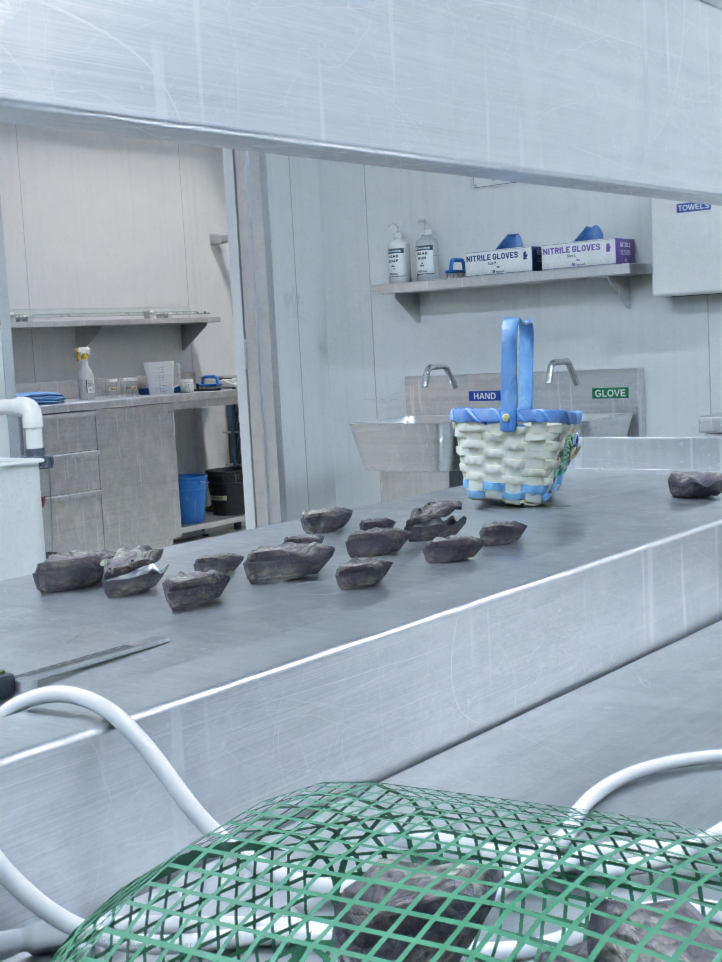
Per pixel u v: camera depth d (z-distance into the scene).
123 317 7.834
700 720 0.738
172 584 1.129
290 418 4.584
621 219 4.001
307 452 4.657
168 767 0.525
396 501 1.829
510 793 0.636
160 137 0.552
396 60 0.642
